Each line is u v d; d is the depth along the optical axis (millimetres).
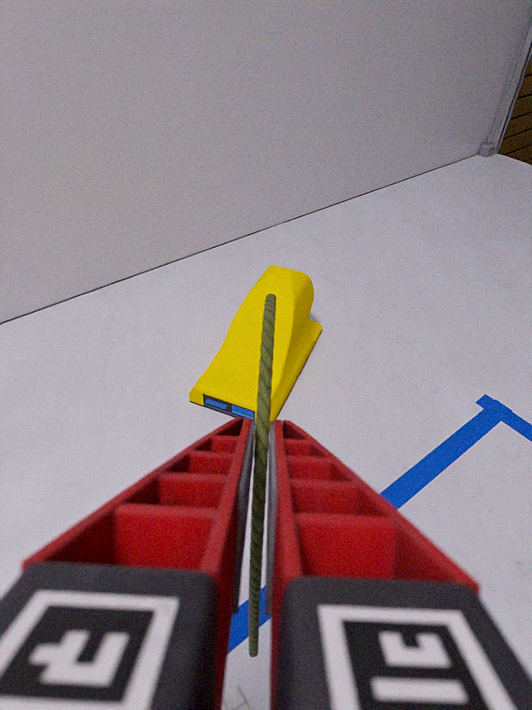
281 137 536
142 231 488
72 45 360
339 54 525
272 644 63
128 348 425
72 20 351
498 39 692
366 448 352
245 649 251
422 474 337
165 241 513
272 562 76
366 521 63
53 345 424
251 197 556
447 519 311
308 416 373
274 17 452
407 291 507
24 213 405
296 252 559
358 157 638
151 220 488
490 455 351
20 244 417
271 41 464
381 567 63
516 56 737
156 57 404
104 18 364
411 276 529
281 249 563
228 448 107
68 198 422
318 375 407
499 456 351
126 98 407
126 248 487
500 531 306
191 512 63
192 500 77
